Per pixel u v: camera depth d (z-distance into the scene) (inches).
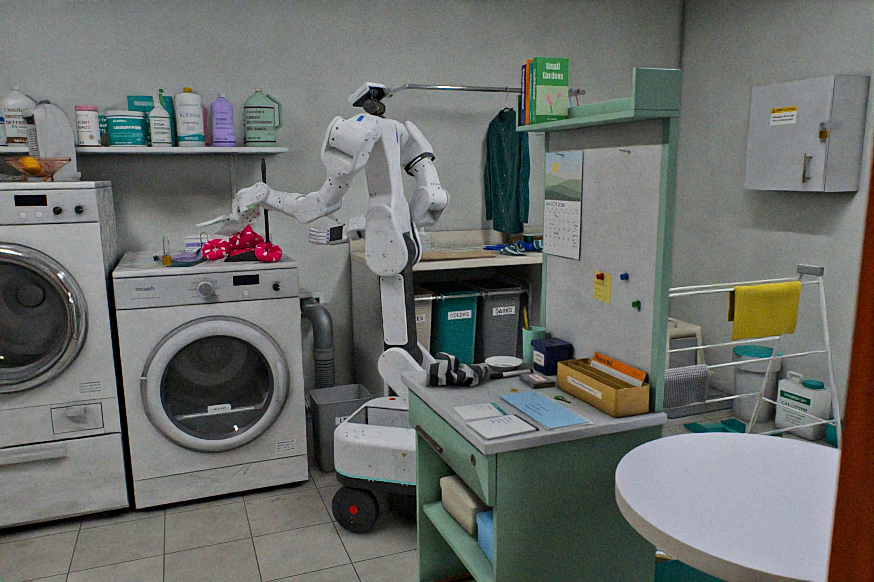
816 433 131.64
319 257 142.61
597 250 69.55
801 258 138.40
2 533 100.88
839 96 120.12
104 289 98.30
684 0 163.52
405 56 141.86
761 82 144.30
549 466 59.64
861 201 125.38
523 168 133.33
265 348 106.33
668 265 60.55
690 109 164.46
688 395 78.62
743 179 150.87
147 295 100.40
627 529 64.13
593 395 64.56
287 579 88.55
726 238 156.88
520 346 150.68
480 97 149.36
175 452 105.92
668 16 162.97
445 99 146.57
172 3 124.76
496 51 148.87
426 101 145.13
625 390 61.42
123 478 103.78
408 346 100.18
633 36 160.48
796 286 85.43
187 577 89.26
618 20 158.32
